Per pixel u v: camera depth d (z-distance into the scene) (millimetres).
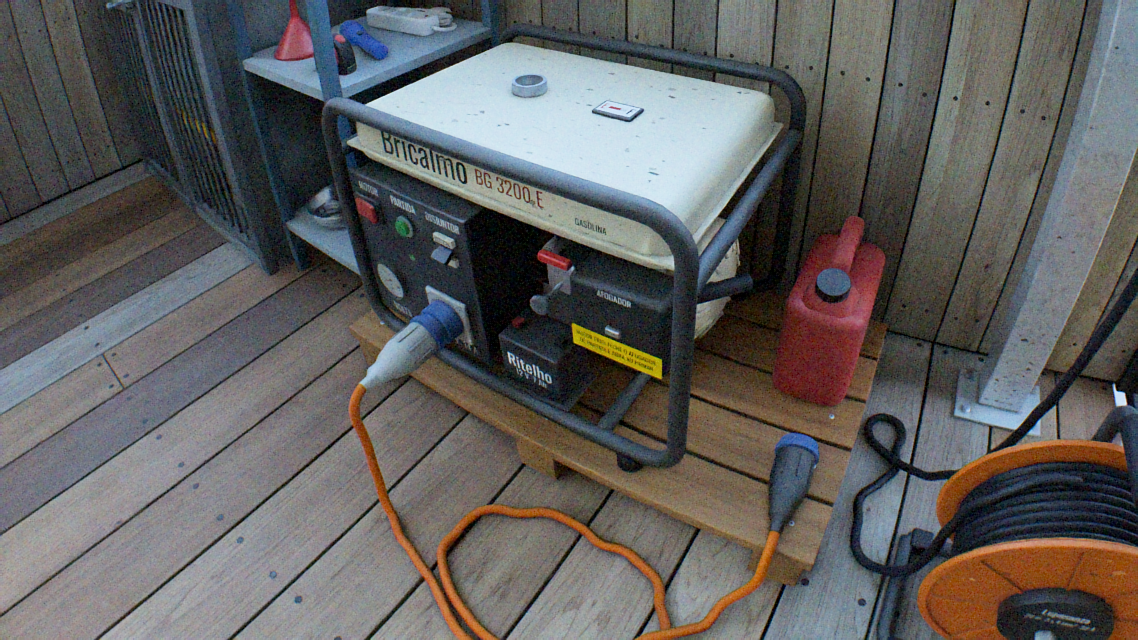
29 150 1253
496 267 809
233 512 659
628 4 1128
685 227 561
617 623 588
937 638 536
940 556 646
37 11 1238
